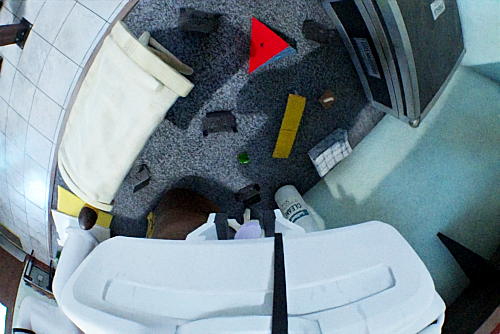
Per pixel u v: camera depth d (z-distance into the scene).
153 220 0.333
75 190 0.133
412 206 0.268
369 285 0.061
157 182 0.338
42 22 0.327
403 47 0.152
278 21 0.227
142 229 0.399
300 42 0.255
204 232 0.124
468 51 0.168
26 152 0.700
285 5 0.212
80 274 0.057
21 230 0.974
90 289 0.053
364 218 0.336
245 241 0.100
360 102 0.355
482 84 0.166
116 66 0.098
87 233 0.338
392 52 0.180
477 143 0.178
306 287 0.068
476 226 0.140
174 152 0.314
